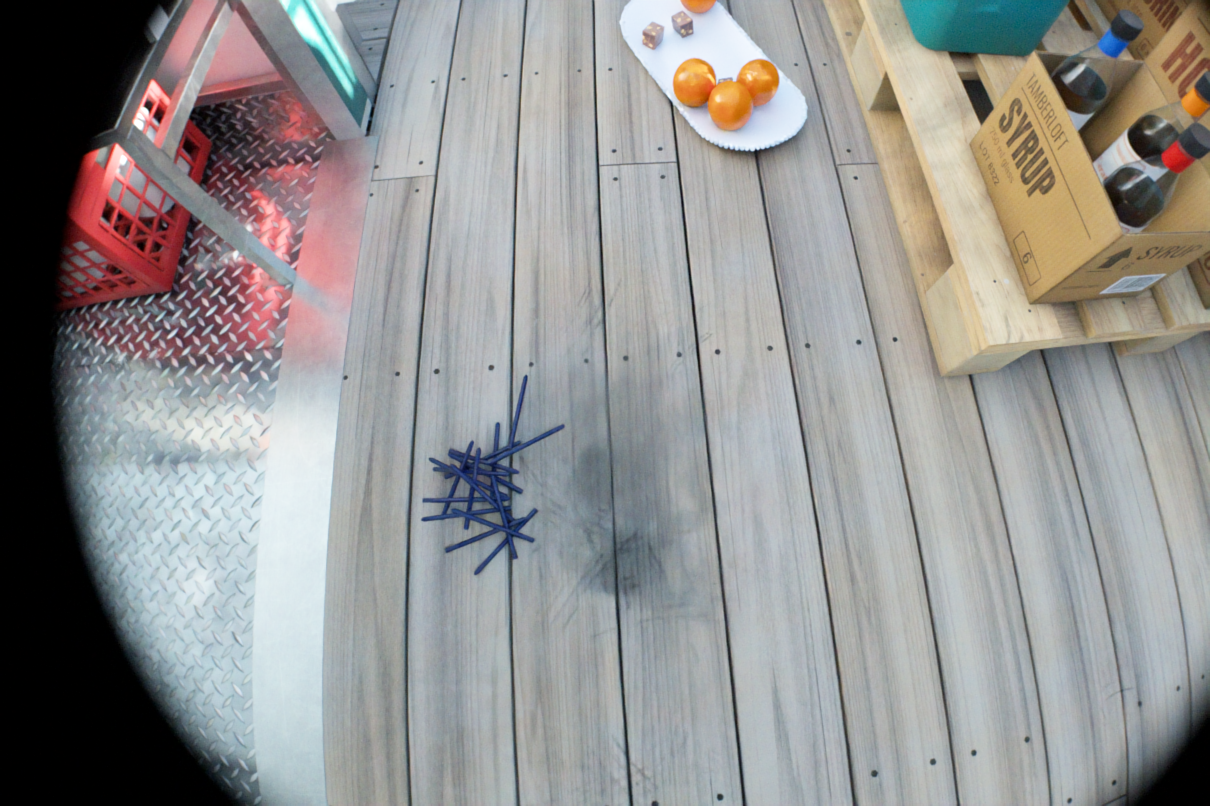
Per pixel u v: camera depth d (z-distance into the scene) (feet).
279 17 2.350
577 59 3.485
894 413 2.761
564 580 2.422
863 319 2.928
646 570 2.453
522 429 2.646
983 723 2.269
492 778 2.126
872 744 2.233
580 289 2.916
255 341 2.735
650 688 2.285
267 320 2.779
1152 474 2.699
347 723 2.158
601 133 3.281
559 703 2.246
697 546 2.498
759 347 2.848
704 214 3.113
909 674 2.339
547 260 2.967
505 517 2.439
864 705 2.289
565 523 2.506
